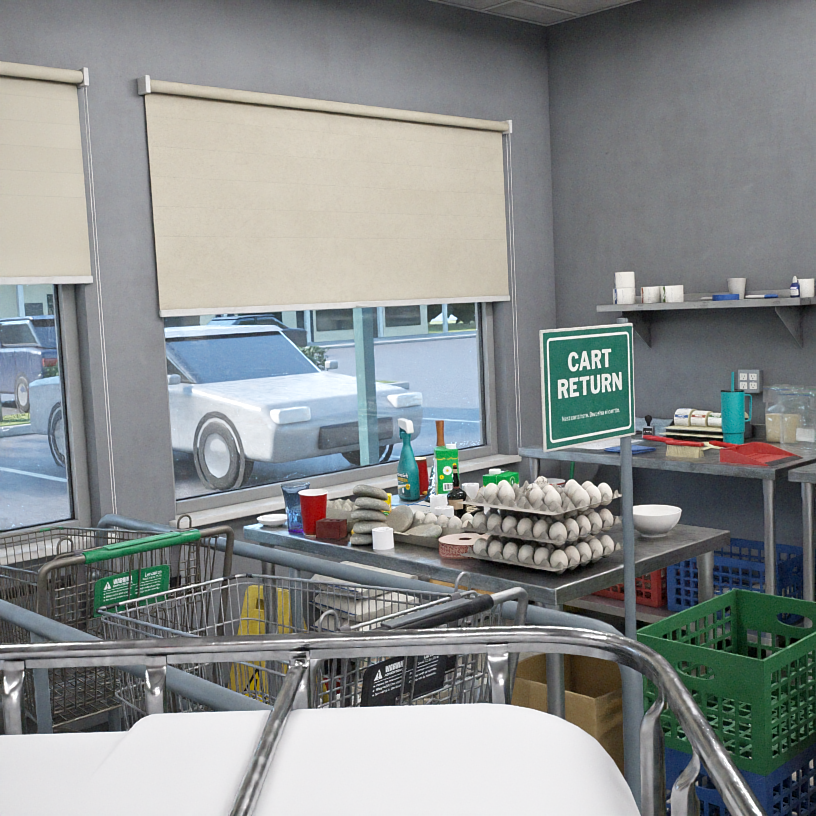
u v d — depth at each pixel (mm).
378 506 3001
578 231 5454
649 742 1040
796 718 2423
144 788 917
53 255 3716
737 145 4787
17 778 957
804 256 4614
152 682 1203
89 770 970
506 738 988
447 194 5013
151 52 3964
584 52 5324
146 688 1202
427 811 852
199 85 4055
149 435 4015
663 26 4996
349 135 4602
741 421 4328
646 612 4492
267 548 3074
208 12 4123
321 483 4676
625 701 2196
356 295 4654
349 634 1206
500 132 5252
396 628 1992
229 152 4193
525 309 5443
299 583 2991
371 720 1044
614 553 2785
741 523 4952
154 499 4039
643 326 5159
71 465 3913
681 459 4291
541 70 5462
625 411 2126
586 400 2040
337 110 4505
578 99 5377
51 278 3705
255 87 4282
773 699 2745
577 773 937
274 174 4342
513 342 5390
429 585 2599
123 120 3897
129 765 965
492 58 5212
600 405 2070
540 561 2597
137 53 3926
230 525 4275
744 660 2332
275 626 3369
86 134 3768
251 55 4264
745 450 4303
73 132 3753
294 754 972
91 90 3809
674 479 5187
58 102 3714
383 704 2102
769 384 4786
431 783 901
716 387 4977
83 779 946
